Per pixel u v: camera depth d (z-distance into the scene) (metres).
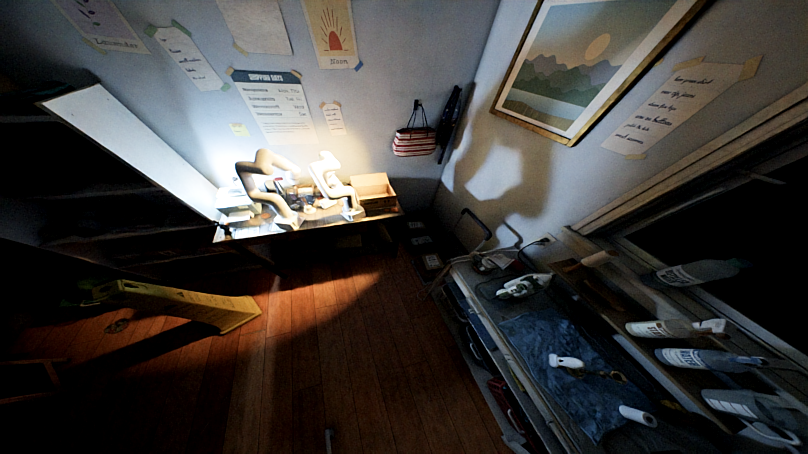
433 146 1.385
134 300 0.934
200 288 1.758
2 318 1.401
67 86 0.718
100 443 1.103
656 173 0.606
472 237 1.657
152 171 0.905
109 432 1.134
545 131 0.854
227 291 1.751
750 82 0.439
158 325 1.534
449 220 1.950
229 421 1.188
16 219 1.022
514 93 0.943
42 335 1.450
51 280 1.743
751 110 0.447
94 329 1.493
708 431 0.665
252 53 0.842
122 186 0.927
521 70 0.882
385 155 1.477
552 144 0.860
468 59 1.059
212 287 1.770
